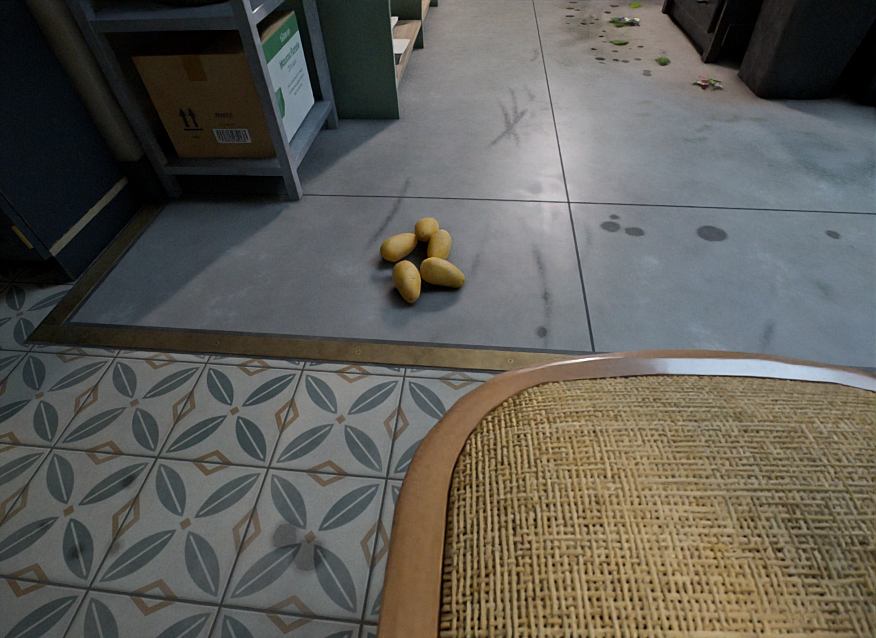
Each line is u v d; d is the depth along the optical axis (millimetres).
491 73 1883
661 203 1230
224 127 1207
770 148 1411
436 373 882
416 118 1621
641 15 2366
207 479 754
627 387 315
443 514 274
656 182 1300
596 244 1123
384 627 236
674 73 1832
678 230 1150
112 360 930
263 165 1240
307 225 1215
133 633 611
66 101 1045
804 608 211
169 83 1131
